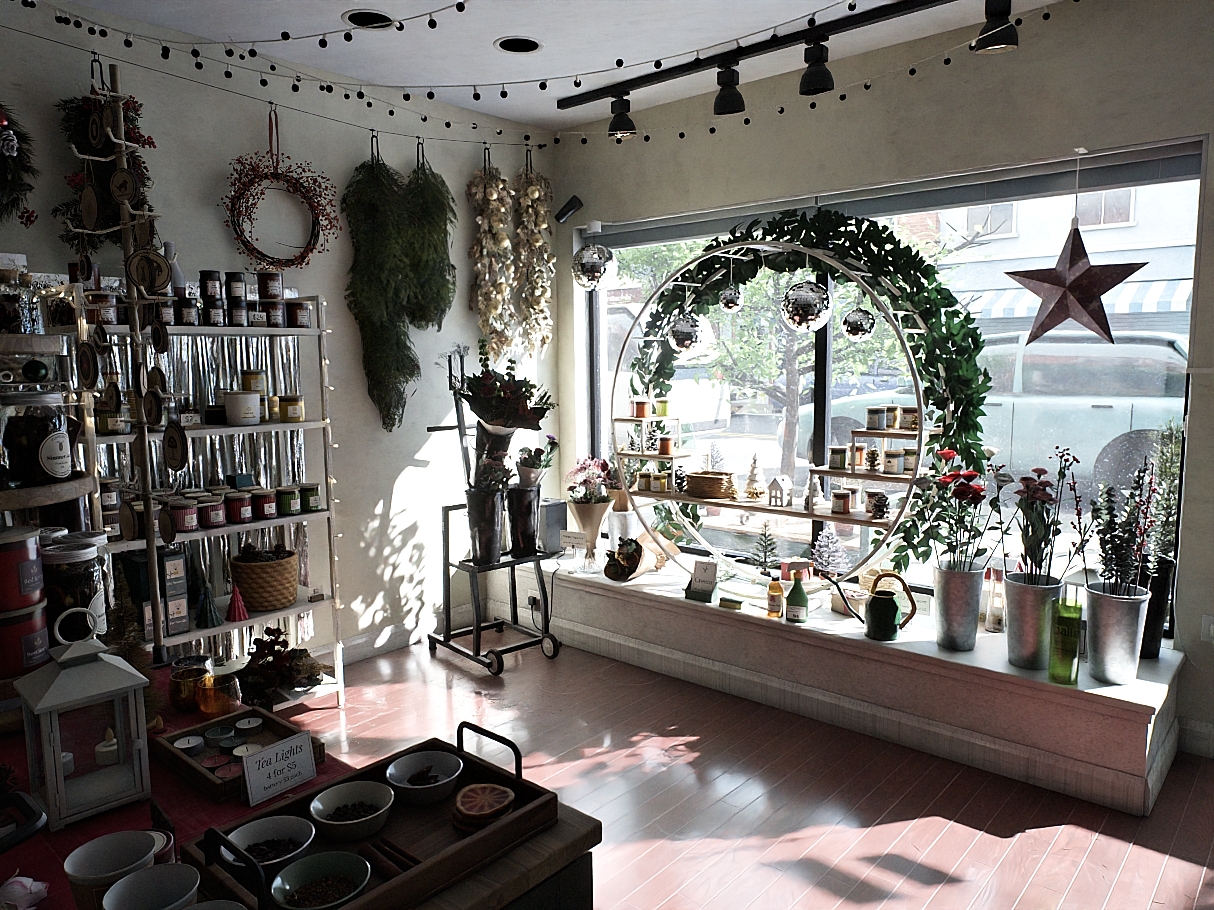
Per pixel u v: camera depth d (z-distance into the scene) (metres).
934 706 2.744
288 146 3.273
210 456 3.117
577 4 2.761
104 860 0.678
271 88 3.207
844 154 3.322
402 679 3.442
